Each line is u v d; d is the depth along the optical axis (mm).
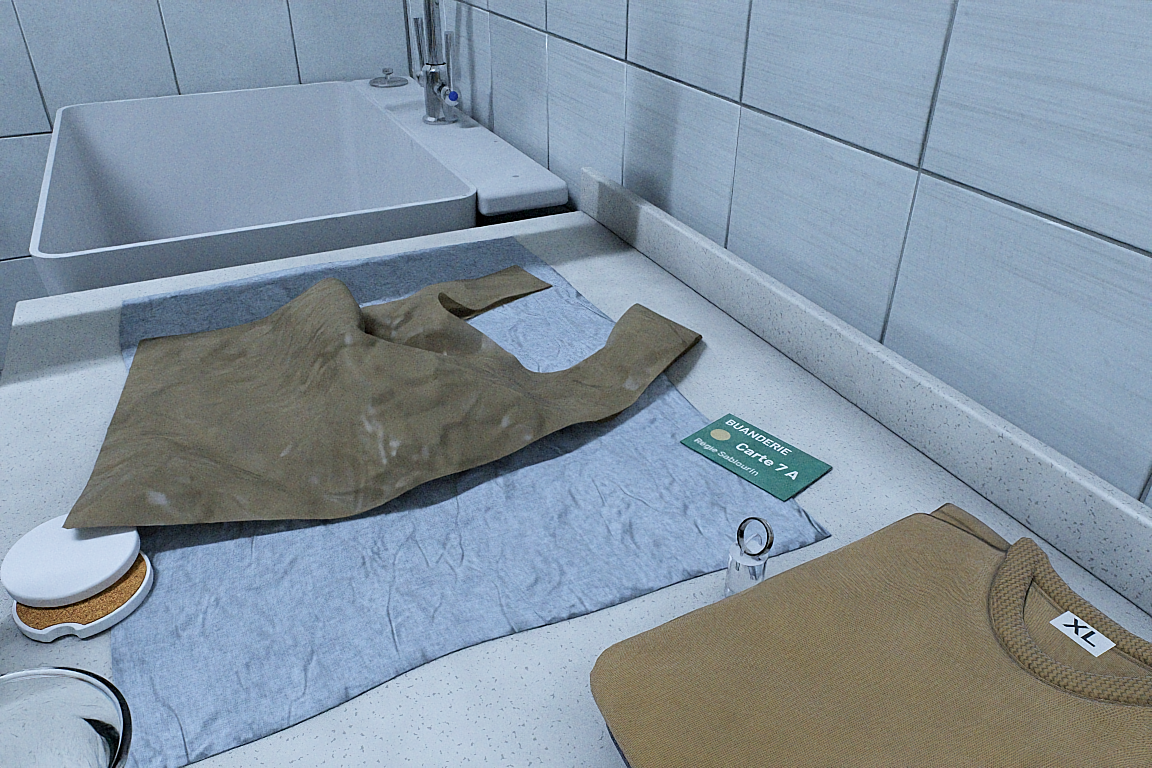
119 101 1377
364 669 409
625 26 852
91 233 1237
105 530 467
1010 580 422
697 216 810
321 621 435
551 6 995
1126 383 459
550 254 856
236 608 443
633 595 451
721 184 762
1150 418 451
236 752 371
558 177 1043
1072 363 486
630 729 340
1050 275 486
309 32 1485
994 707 358
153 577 461
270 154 1511
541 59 1054
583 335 704
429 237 895
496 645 423
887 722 351
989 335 534
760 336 701
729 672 365
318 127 1527
